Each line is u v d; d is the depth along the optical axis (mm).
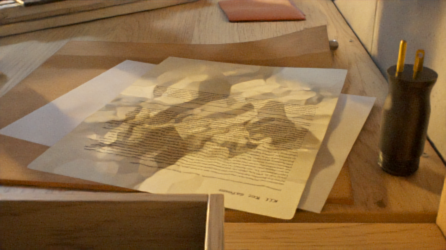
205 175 417
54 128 492
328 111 519
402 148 408
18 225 280
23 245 286
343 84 594
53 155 447
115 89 574
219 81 589
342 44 719
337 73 595
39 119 509
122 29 788
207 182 408
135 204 274
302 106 530
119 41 737
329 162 435
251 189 399
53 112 523
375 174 427
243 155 444
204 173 420
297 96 551
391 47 597
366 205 389
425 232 346
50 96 559
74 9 813
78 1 805
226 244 337
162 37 752
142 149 455
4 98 555
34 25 778
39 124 500
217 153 448
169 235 282
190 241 283
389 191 405
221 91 565
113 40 741
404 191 405
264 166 429
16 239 284
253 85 579
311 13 861
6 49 709
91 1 818
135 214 276
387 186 411
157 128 486
